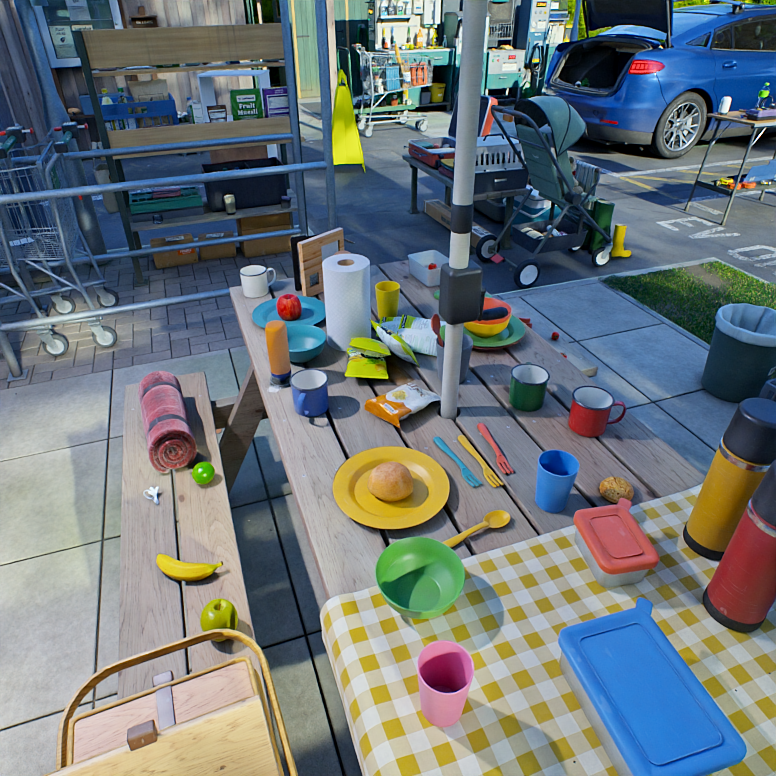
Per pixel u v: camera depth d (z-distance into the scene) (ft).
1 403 8.956
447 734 2.504
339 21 33.747
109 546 6.577
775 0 50.742
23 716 5.009
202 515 4.943
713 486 3.059
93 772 2.189
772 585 2.656
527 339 5.351
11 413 8.734
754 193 17.522
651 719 2.310
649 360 9.687
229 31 10.734
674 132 20.793
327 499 3.703
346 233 15.023
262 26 10.865
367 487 3.769
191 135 11.448
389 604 2.905
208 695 2.959
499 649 2.829
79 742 2.776
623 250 13.279
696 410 8.517
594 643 2.589
